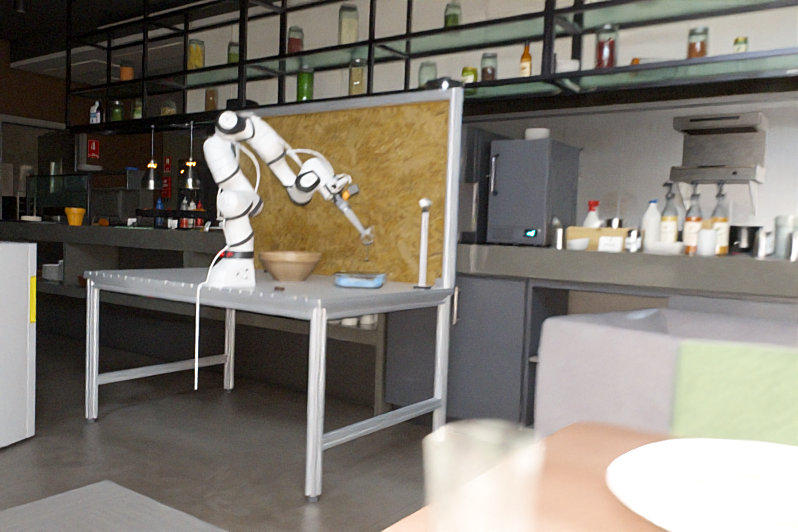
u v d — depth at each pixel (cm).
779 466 65.4
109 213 626.7
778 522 51.6
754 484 57.9
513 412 301.4
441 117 308.4
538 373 206.1
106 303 517.8
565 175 325.5
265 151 282.7
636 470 61.7
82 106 863.7
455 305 312.6
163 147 964.1
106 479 253.3
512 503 58.3
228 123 274.1
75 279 518.1
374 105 326.7
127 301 466.0
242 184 280.7
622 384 184.4
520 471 66.2
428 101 311.5
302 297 238.2
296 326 374.1
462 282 314.9
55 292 520.6
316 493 241.1
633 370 182.1
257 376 423.2
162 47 666.7
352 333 351.1
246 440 305.4
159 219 599.7
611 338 187.5
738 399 105.1
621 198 592.0
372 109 331.2
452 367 319.1
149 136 945.0
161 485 249.5
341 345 382.9
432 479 265.9
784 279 237.4
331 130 346.8
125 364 456.9
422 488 256.2
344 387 382.4
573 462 69.5
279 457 284.6
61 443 291.9
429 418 336.6
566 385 198.0
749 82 515.9
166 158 958.9
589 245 311.2
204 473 263.1
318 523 222.5
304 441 307.1
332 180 286.9
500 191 322.3
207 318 417.6
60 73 803.7
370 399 371.8
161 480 254.4
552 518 55.5
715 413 105.9
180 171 821.7
